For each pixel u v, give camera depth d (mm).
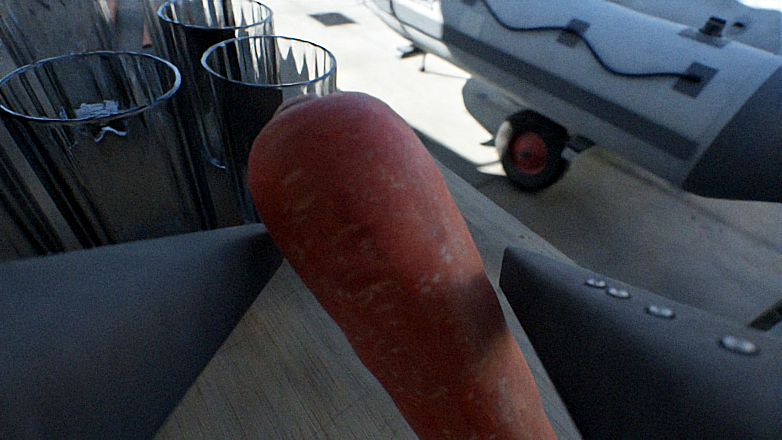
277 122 74
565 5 1206
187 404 171
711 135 960
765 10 1573
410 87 2431
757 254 1630
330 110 72
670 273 1493
